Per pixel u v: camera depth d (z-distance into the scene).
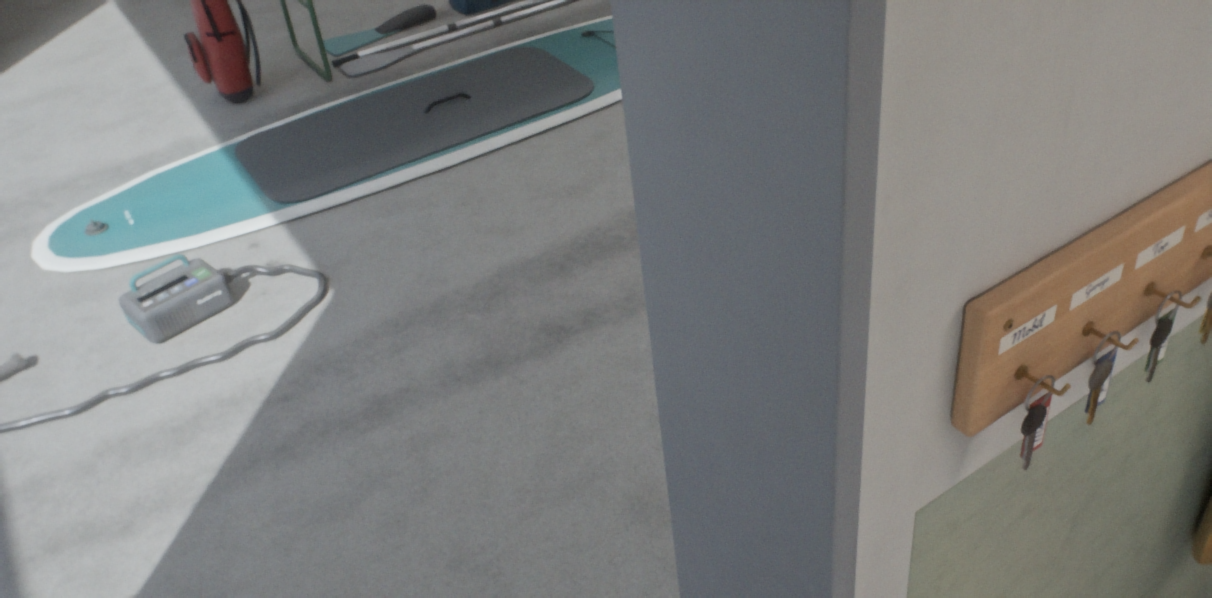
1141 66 0.589
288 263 3.072
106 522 2.297
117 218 3.291
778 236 0.531
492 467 2.358
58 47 4.533
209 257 3.124
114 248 3.152
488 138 3.561
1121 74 0.580
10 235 3.298
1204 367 0.886
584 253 3.017
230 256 3.121
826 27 0.433
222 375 2.678
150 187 3.437
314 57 4.271
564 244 3.060
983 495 0.737
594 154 3.479
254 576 2.152
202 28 3.771
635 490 2.275
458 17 4.519
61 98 4.105
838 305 0.511
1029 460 0.660
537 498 2.275
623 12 0.570
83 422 2.567
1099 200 0.635
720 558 0.790
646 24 0.555
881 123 0.475
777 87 0.479
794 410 0.594
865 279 0.512
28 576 2.189
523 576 2.109
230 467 2.410
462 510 2.261
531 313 2.805
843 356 0.532
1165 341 0.710
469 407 2.522
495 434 2.442
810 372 0.561
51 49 4.520
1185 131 0.659
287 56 4.297
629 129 0.622
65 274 3.100
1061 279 0.610
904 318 0.565
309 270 2.994
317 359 2.706
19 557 2.233
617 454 2.366
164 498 2.344
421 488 2.320
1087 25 0.537
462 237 3.125
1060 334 0.645
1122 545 0.985
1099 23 0.543
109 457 2.462
